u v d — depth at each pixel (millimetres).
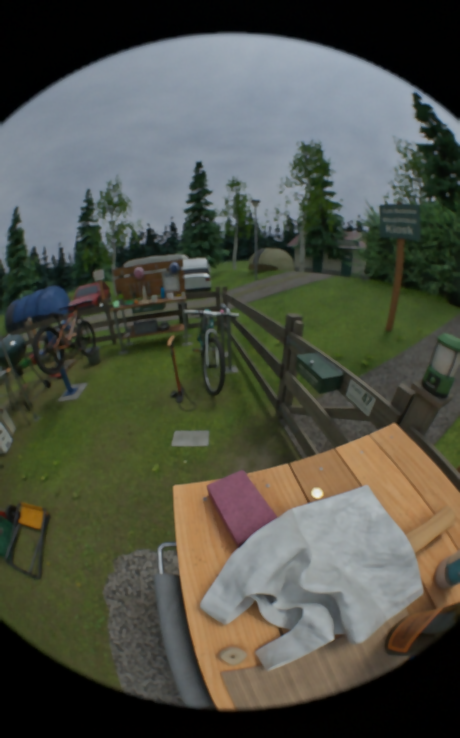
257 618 132
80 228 14368
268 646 79
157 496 1085
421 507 226
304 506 288
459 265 1966
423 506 226
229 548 241
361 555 188
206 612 132
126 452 1390
